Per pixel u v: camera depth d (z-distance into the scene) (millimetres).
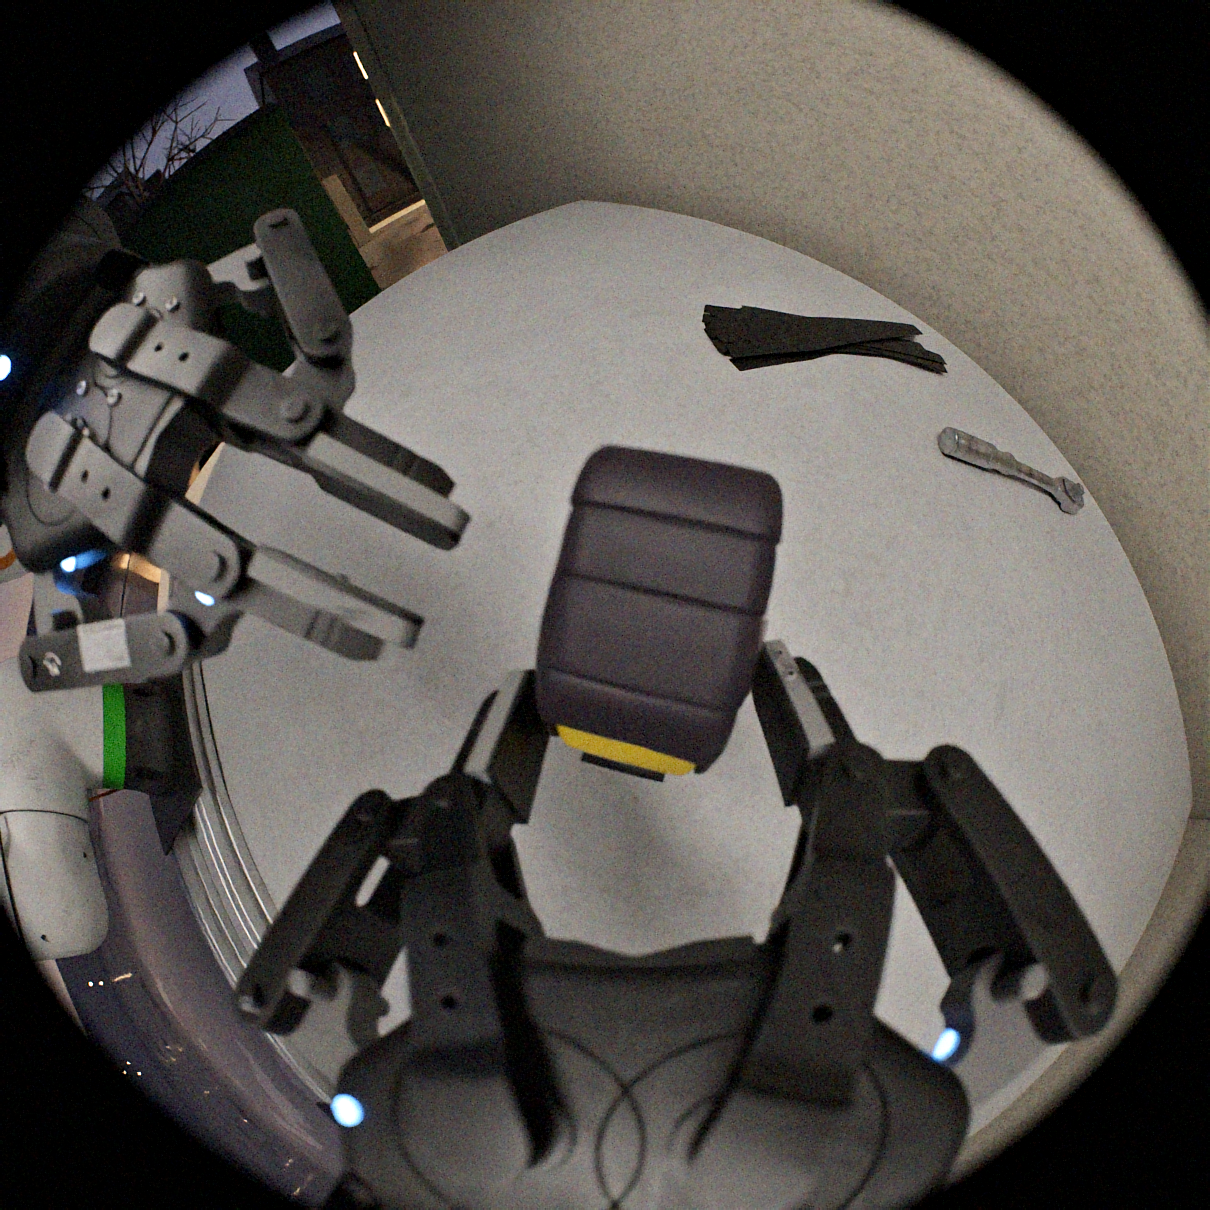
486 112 358
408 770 213
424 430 299
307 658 250
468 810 56
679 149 323
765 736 83
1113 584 146
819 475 231
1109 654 134
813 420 245
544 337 315
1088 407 146
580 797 196
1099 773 108
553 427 273
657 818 187
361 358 383
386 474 59
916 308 311
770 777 184
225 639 52
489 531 253
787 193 299
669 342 289
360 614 58
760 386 260
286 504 314
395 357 360
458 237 1144
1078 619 156
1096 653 141
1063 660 153
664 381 273
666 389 270
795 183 271
